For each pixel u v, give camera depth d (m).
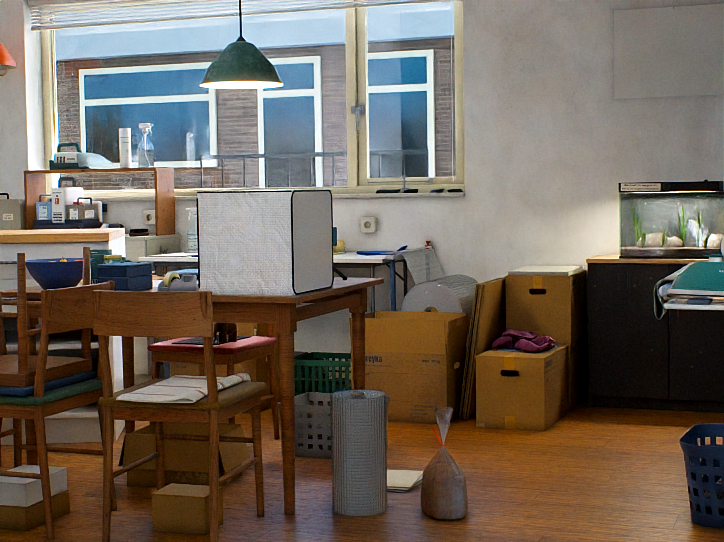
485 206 6.612
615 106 6.337
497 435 5.455
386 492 4.466
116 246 5.621
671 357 5.933
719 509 3.961
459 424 5.721
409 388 5.780
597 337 6.053
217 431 3.790
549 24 6.430
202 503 3.949
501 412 5.607
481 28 6.559
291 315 4.137
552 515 4.120
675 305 2.413
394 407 5.815
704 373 5.883
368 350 5.845
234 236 4.144
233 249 4.148
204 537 3.924
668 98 6.241
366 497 4.153
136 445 4.592
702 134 6.193
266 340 5.308
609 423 5.688
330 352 6.983
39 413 3.913
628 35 6.292
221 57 4.921
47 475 3.922
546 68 6.450
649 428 5.557
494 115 6.564
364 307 4.791
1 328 4.383
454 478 4.086
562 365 5.847
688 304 2.463
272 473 4.794
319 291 4.250
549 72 6.446
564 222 6.467
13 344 5.411
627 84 6.309
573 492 4.423
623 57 6.307
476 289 5.774
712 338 5.860
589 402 6.105
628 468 4.783
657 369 5.960
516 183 6.544
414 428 5.643
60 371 4.103
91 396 4.197
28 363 4.154
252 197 4.112
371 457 4.152
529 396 5.551
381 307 6.857
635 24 6.276
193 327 3.732
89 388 4.159
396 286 6.818
